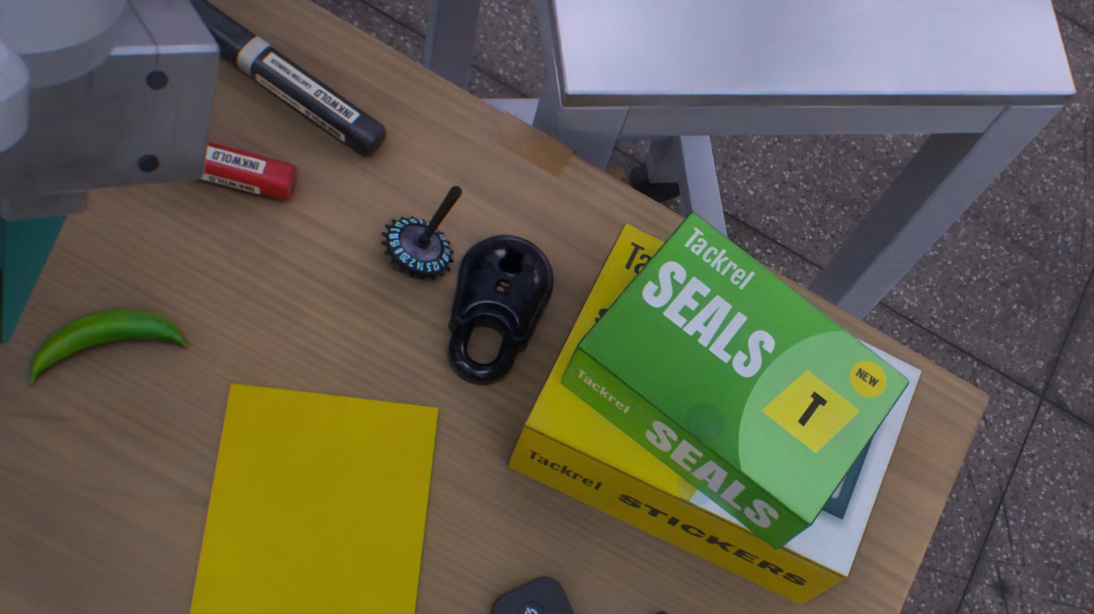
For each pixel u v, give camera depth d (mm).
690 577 699
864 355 635
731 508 634
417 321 704
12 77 313
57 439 634
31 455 628
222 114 712
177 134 417
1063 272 1889
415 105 746
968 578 1686
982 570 1695
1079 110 1998
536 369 713
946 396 779
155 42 394
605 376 603
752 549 662
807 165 1828
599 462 635
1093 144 1984
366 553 655
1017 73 836
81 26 357
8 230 420
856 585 723
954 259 1844
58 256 663
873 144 1871
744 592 704
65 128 393
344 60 743
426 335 703
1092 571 1739
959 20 837
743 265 633
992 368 1801
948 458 766
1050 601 1707
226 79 719
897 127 850
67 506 625
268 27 737
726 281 627
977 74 826
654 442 628
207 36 405
